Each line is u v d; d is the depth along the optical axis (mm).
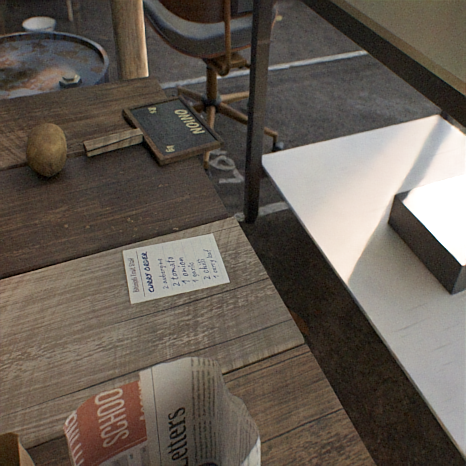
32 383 450
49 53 1115
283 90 2733
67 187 654
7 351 472
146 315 510
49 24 3162
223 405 318
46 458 402
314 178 1739
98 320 503
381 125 2508
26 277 540
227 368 470
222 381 310
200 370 318
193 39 1899
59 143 651
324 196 1669
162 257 567
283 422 433
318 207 1626
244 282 547
